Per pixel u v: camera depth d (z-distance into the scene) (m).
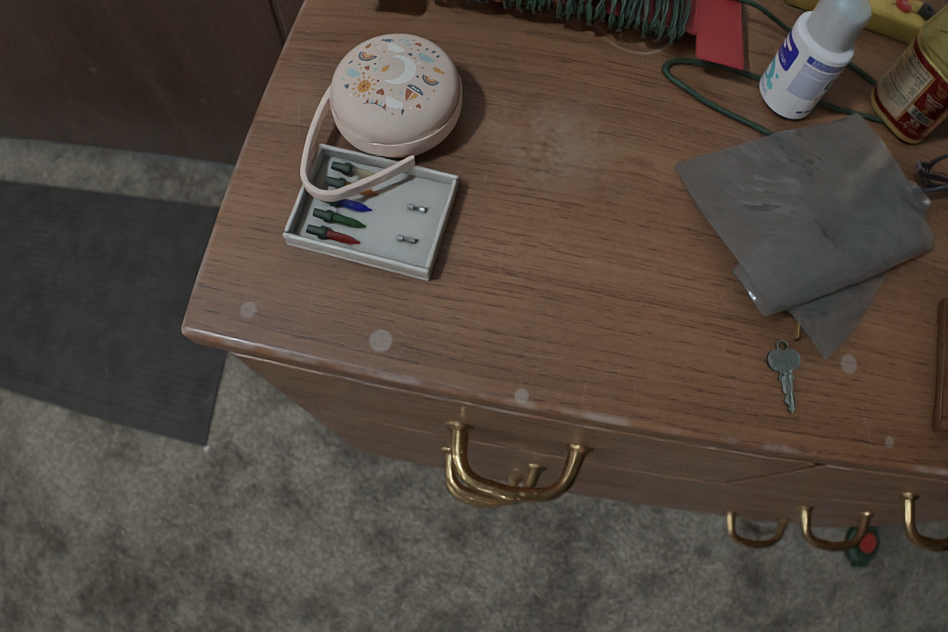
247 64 0.864
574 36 0.429
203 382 1.069
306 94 0.410
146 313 1.101
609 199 0.393
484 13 0.433
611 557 1.008
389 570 0.995
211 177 1.185
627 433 0.382
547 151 0.401
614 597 0.988
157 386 1.064
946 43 0.348
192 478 1.025
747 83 0.424
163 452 1.036
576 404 0.356
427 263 0.363
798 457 0.359
